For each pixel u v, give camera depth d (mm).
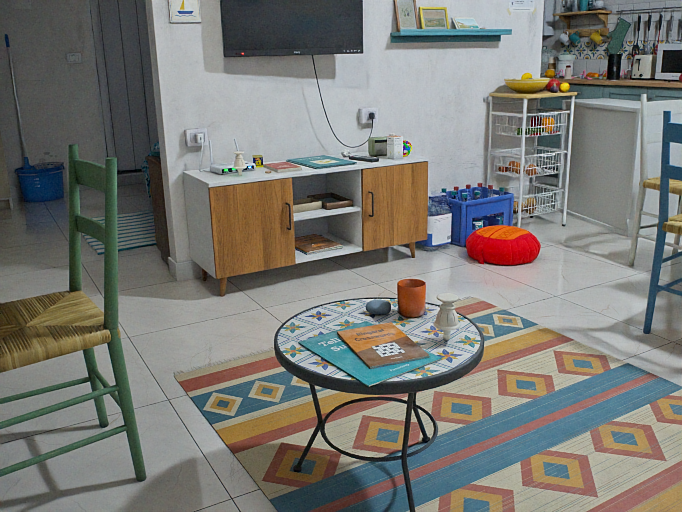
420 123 3894
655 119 3792
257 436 1981
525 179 4419
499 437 1943
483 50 3993
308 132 3551
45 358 1548
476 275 3358
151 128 6053
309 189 3611
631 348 2500
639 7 5412
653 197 3937
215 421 2067
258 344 2622
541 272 3378
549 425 1997
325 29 3295
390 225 3461
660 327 2679
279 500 1692
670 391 2171
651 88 4797
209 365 2453
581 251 3708
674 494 1668
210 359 2502
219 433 2001
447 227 3775
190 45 3136
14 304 1815
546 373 2319
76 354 2568
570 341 2566
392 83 3734
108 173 1551
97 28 5625
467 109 4040
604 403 2111
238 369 2408
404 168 3418
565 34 6037
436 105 3919
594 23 5822
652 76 5055
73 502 1704
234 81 3284
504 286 3192
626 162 3930
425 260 3618
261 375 2359
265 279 3377
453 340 1609
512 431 1972
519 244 3468
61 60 5504
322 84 3523
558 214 4543
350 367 1474
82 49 5563
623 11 5504
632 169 3861
